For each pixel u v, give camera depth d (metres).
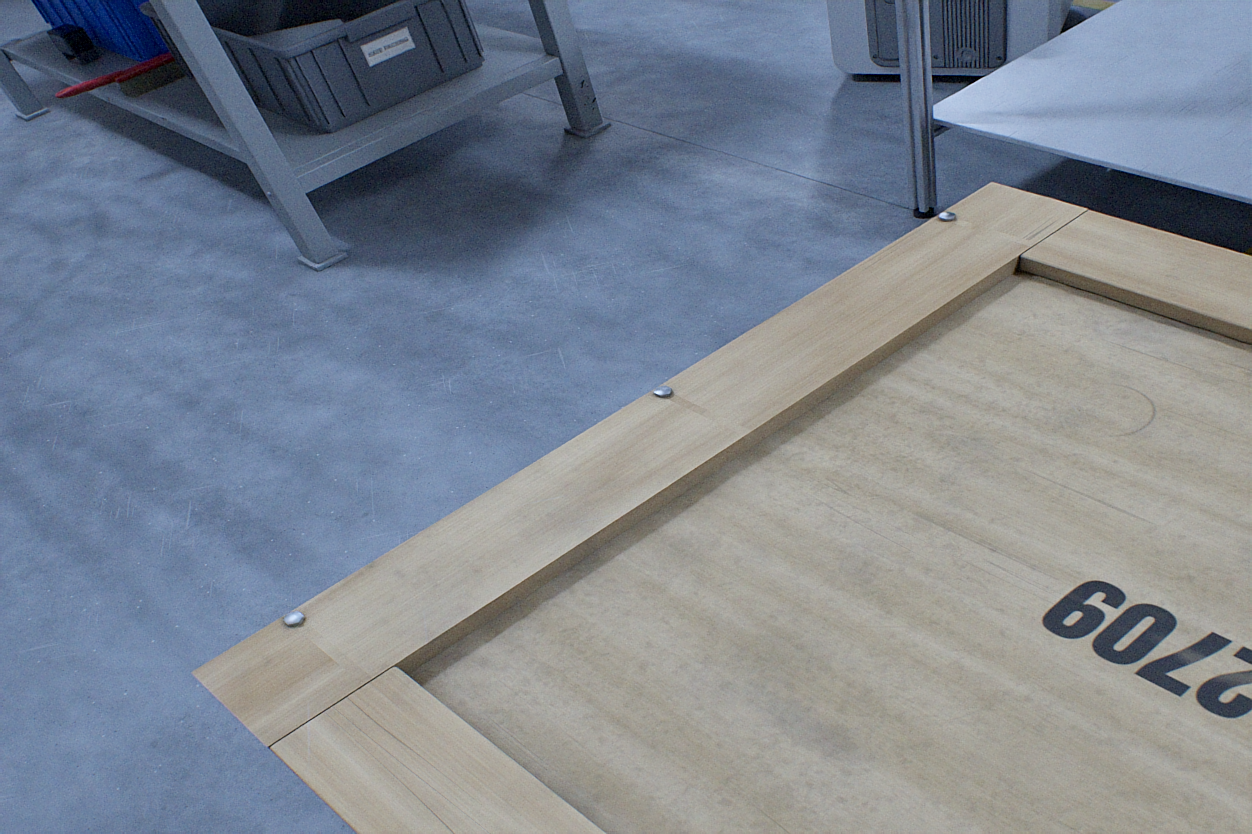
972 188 2.121
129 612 1.644
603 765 0.671
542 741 0.690
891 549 0.759
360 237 2.331
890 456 0.823
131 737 1.475
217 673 0.745
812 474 0.821
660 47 2.789
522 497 0.825
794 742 0.663
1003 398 0.849
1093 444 0.800
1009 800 0.615
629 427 0.863
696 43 2.775
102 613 1.651
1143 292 0.887
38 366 2.164
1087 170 2.108
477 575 0.775
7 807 1.420
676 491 0.821
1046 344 0.886
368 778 0.668
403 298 2.140
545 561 0.775
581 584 0.778
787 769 0.650
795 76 2.565
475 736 0.679
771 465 0.834
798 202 2.175
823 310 0.932
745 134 2.402
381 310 2.121
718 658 0.715
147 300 2.280
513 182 2.401
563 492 0.822
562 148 2.479
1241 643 0.664
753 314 1.939
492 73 2.343
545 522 0.802
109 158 2.814
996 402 0.847
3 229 2.618
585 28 2.947
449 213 2.347
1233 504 0.741
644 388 1.839
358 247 2.303
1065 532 0.746
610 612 0.756
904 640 0.704
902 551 0.756
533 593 0.779
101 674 1.564
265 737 0.701
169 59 2.560
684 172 2.323
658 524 0.808
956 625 0.706
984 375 0.870
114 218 2.568
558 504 0.814
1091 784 0.614
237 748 1.437
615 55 2.794
